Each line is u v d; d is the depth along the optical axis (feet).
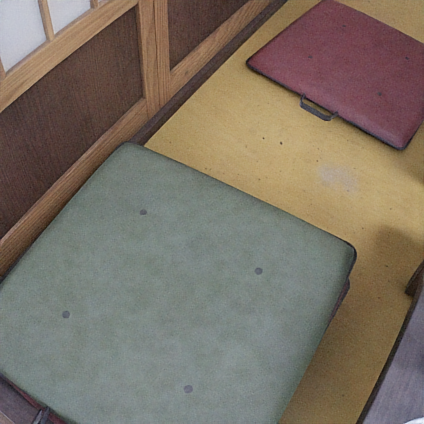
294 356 2.076
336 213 3.157
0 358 2.065
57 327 2.154
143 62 3.047
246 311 2.198
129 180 2.620
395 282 2.861
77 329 2.150
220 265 2.337
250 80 3.893
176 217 2.491
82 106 2.767
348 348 2.631
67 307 2.220
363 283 2.864
